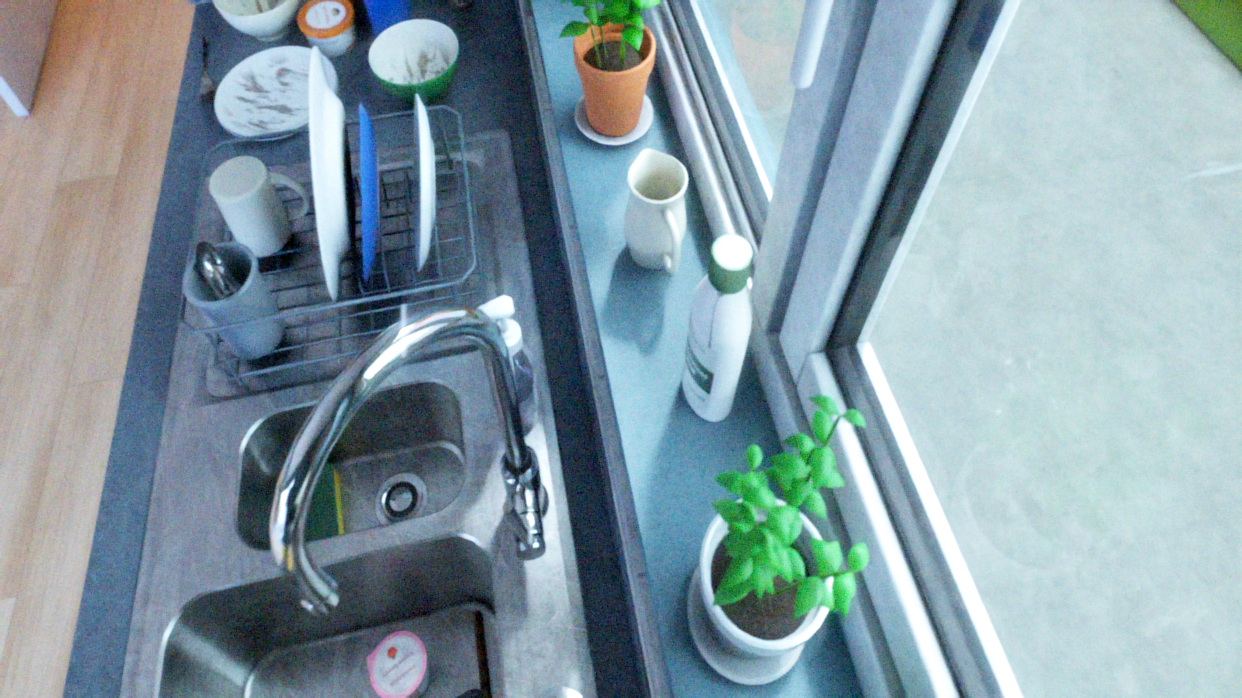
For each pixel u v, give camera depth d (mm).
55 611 1670
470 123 1149
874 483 567
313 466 445
